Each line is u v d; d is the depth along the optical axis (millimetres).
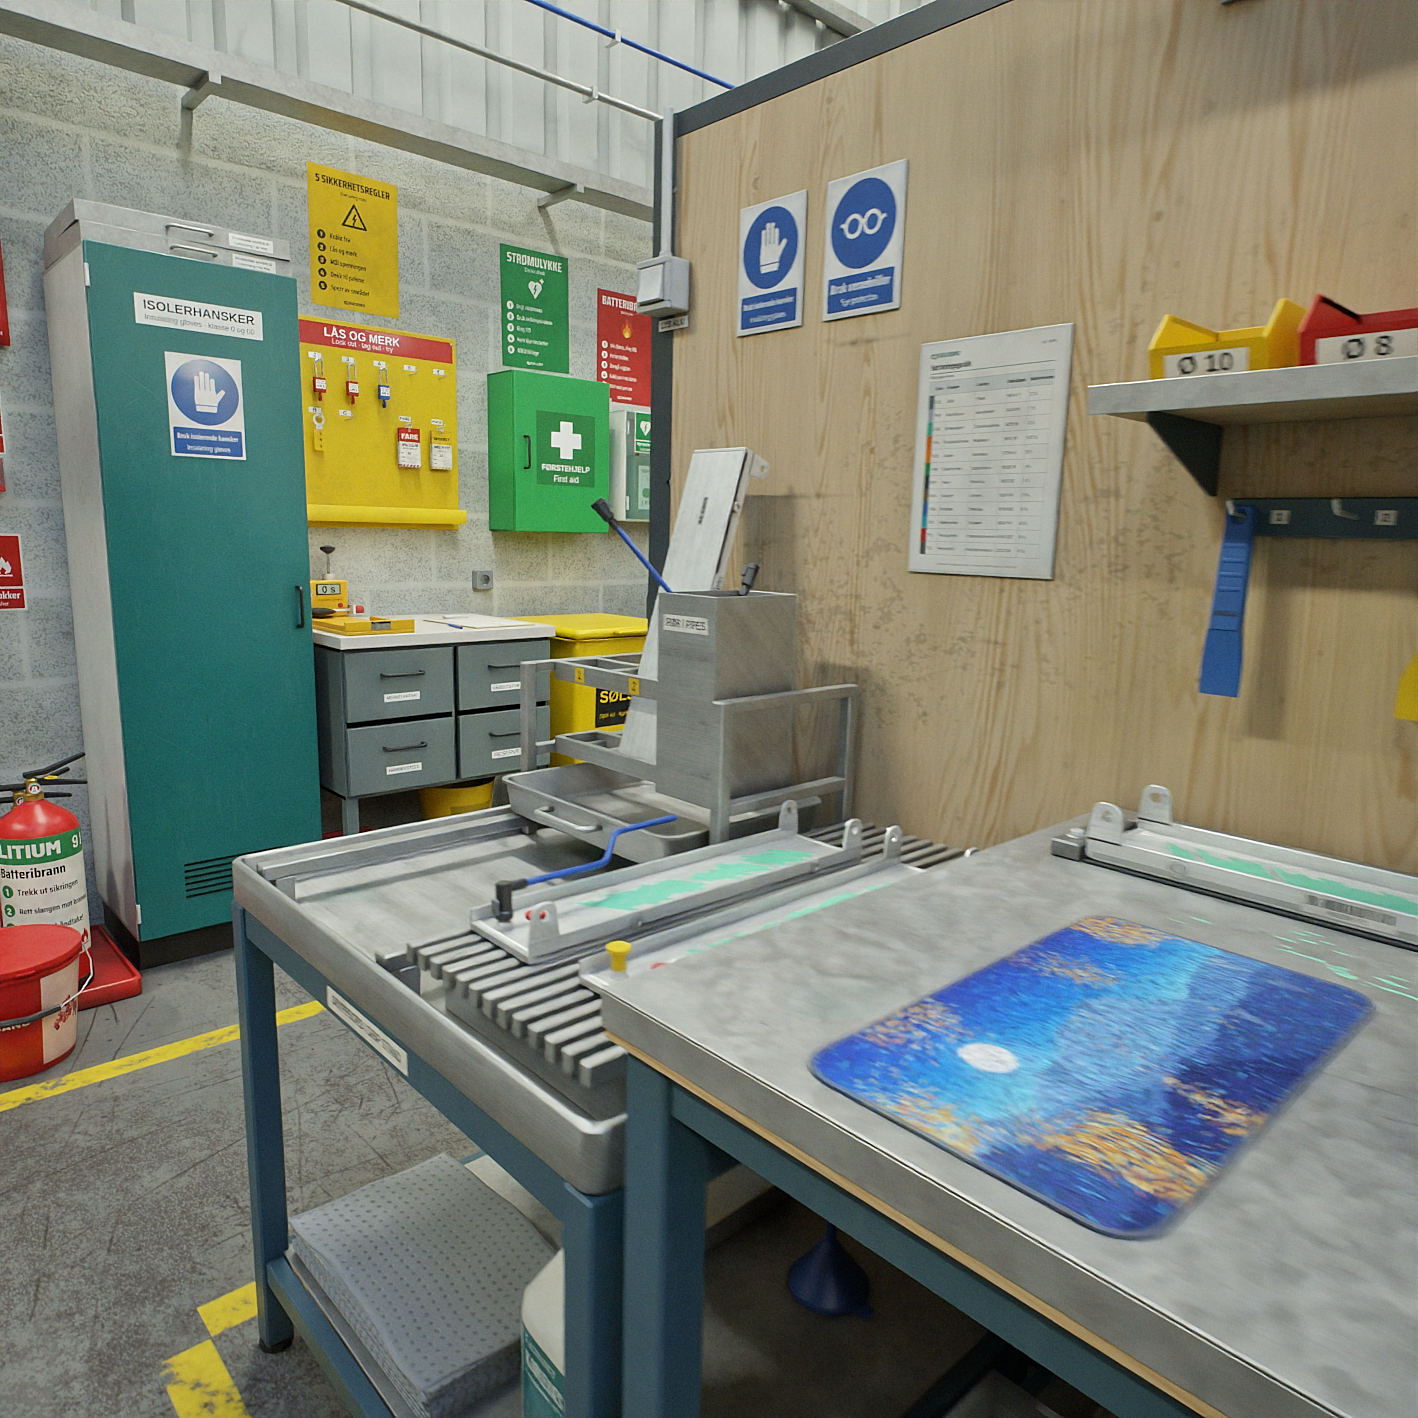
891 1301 1397
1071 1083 584
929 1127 537
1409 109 938
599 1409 811
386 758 2942
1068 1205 477
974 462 1308
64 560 2824
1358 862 1015
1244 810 1110
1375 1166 517
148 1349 1481
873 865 1218
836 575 1505
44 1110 2069
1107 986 713
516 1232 1436
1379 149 958
